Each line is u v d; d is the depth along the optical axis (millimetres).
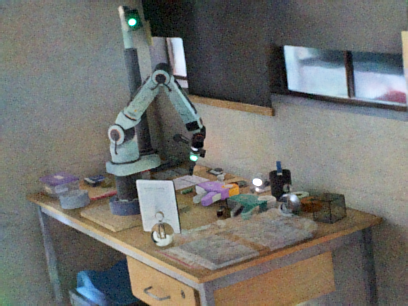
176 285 3140
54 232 4353
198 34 4031
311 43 3373
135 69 3610
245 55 3760
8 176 4213
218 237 3227
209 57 4001
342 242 3210
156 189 3357
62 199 3859
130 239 3370
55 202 3977
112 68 4385
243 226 3157
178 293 3141
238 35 3767
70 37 4267
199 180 3983
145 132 3665
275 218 3377
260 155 3839
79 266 4435
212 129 4123
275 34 3549
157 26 4327
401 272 3244
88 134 4370
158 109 4518
